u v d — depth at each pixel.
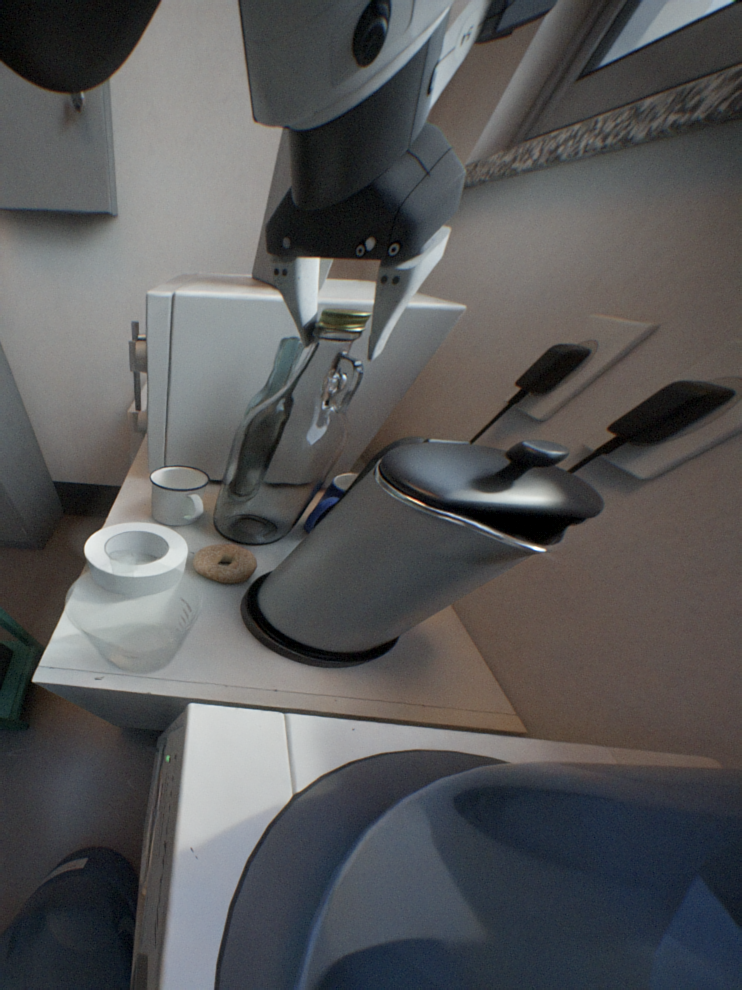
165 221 0.766
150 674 0.307
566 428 0.294
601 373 0.273
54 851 0.820
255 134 0.647
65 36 0.095
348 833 0.143
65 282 0.888
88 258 0.839
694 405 0.202
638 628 0.228
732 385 0.199
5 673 0.993
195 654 0.323
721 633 0.193
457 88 0.541
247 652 0.327
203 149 0.669
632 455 0.240
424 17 0.103
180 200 0.735
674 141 0.252
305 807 0.150
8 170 0.680
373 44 0.103
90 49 0.098
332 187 0.148
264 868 0.134
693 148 0.241
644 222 0.263
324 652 0.300
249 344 0.357
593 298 0.290
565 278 0.317
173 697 0.299
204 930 0.123
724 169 0.223
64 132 0.630
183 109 0.630
